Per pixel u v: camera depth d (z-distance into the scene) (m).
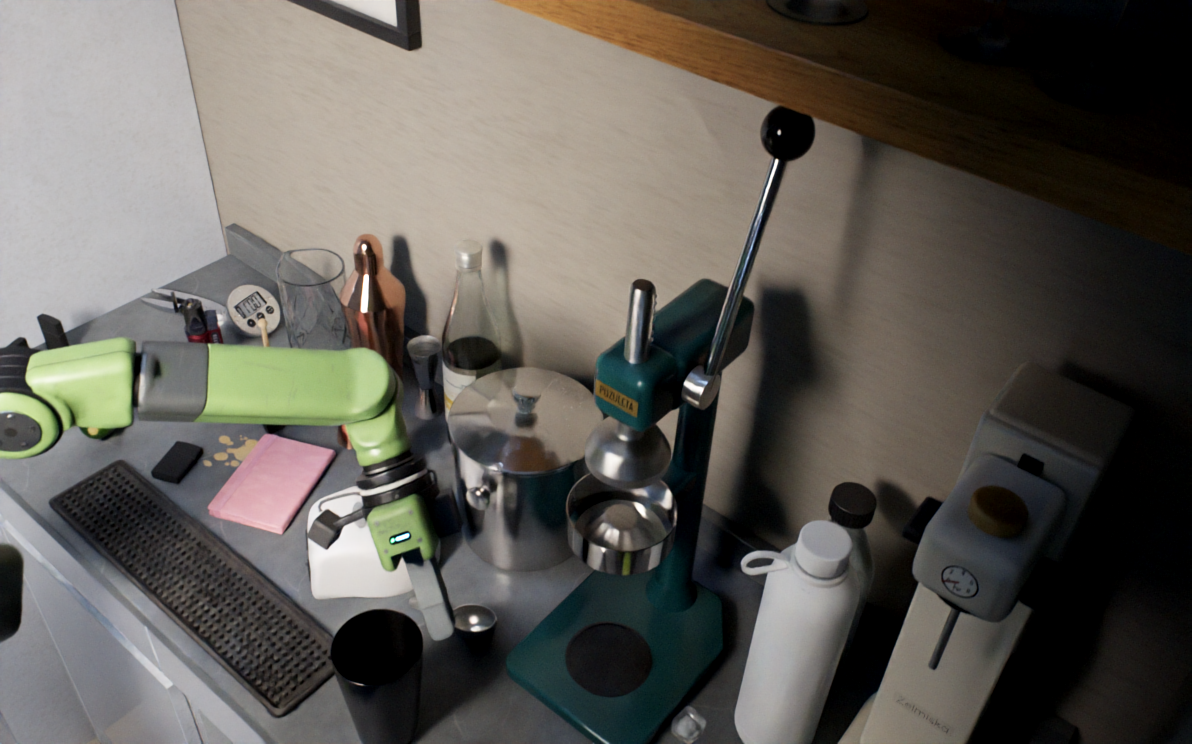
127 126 1.486
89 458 1.304
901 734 0.975
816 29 0.691
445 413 1.337
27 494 1.251
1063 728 1.020
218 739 1.438
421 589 0.899
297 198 1.504
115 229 1.540
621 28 0.730
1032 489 0.718
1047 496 0.713
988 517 0.677
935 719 0.935
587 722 1.026
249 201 1.599
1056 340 0.846
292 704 1.041
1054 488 0.721
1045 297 0.834
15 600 0.497
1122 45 0.698
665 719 1.038
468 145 1.204
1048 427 0.742
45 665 1.790
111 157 1.486
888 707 0.969
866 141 0.872
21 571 0.502
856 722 1.047
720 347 0.829
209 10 1.420
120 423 0.818
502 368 1.372
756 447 1.132
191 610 1.123
